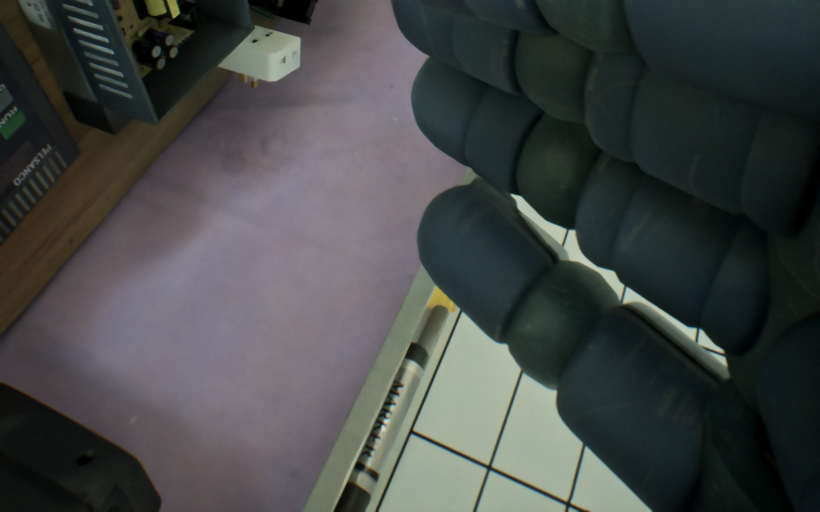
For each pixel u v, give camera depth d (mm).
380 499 443
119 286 583
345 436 413
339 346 533
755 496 61
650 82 53
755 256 60
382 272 576
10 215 506
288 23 823
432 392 490
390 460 459
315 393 508
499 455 457
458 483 447
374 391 431
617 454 70
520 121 76
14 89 467
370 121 699
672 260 64
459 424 473
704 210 64
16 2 496
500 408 479
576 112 61
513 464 453
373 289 565
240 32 588
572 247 566
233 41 579
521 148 76
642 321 75
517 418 473
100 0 446
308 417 496
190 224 624
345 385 511
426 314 519
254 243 605
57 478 329
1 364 539
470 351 509
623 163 68
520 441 463
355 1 846
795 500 51
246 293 570
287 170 661
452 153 83
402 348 450
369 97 724
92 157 592
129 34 527
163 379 523
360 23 814
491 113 78
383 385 434
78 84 529
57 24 490
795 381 53
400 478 451
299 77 754
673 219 64
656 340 73
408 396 455
